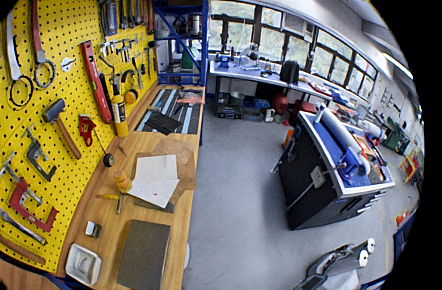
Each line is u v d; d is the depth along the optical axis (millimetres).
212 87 3193
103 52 588
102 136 781
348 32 1164
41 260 245
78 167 594
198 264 1206
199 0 1052
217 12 1999
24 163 288
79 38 421
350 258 557
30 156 303
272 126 2686
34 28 163
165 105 1345
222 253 1279
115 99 743
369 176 757
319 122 1281
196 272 1149
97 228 567
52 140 424
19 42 140
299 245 1235
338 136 1028
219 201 1685
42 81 317
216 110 2717
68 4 251
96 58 588
